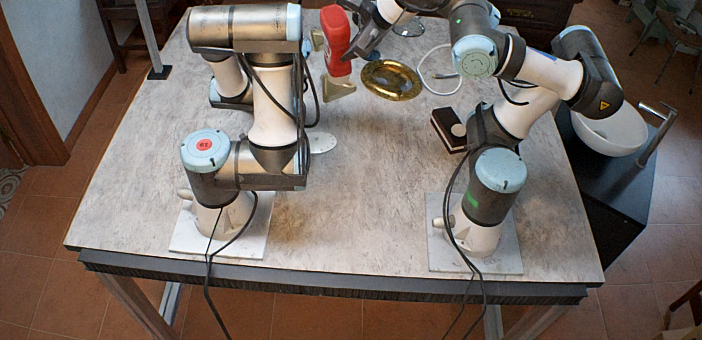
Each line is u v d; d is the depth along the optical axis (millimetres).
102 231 866
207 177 735
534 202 951
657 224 1907
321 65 1236
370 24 719
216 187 757
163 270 822
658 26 2910
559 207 944
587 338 1552
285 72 671
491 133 791
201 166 714
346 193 951
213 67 722
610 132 1570
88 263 830
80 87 2137
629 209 1368
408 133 1073
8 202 1868
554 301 834
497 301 838
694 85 2742
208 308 1608
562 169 1018
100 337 1501
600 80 566
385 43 1319
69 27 1950
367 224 903
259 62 650
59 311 1549
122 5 2138
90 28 2157
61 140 1968
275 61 648
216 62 691
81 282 1638
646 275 1727
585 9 3289
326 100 1127
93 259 827
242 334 1551
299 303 1639
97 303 1587
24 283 1608
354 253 859
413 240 882
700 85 2757
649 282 1704
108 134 2171
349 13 1429
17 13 1508
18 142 1870
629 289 1685
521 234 896
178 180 959
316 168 993
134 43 2709
